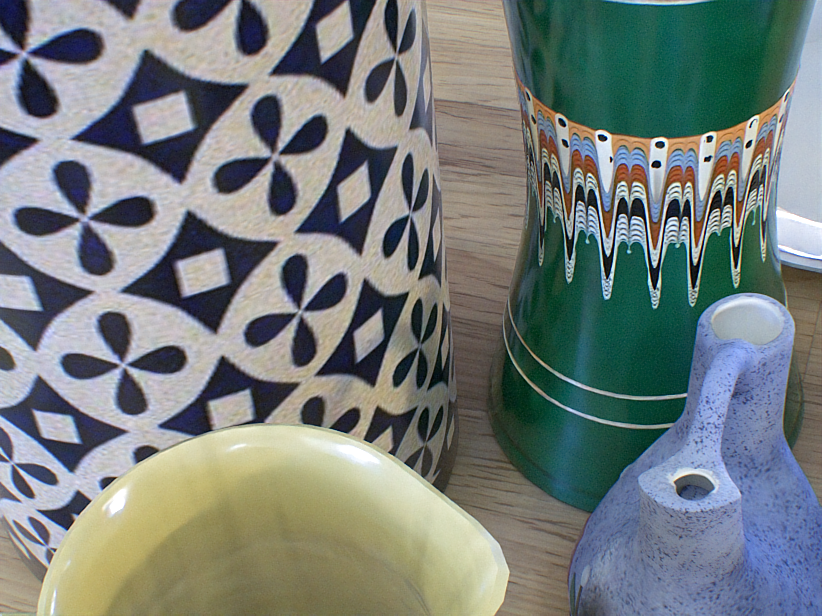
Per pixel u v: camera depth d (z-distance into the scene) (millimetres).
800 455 531
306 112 364
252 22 337
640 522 395
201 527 377
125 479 357
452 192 639
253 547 392
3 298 382
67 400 410
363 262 413
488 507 528
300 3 344
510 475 536
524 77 429
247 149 359
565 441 510
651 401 487
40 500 459
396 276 432
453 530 343
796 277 588
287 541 391
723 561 389
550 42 402
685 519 369
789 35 401
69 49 323
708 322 411
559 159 438
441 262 473
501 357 533
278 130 361
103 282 374
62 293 377
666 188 429
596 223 447
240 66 343
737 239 455
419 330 461
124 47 326
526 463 530
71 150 343
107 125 339
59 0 314
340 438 360
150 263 372
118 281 375
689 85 398
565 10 388
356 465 361
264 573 407
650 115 407
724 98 405
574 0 383
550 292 482
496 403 542
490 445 546
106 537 356
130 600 369
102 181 351
